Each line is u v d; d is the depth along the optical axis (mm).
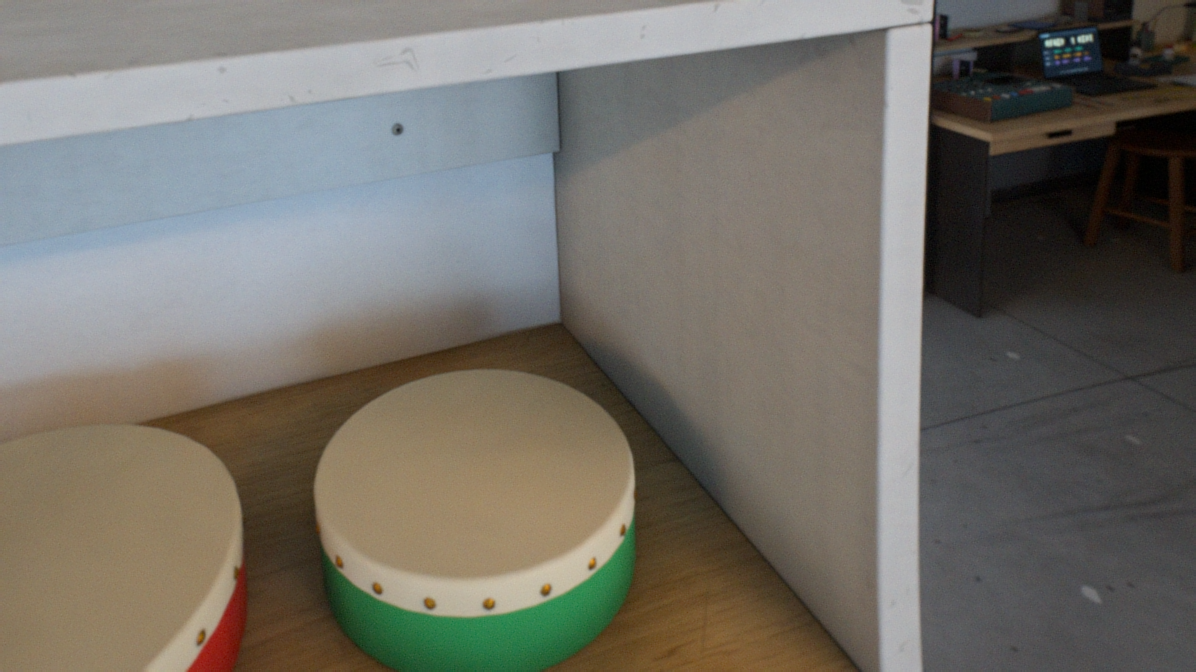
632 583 449
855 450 384
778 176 410
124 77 253
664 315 531
